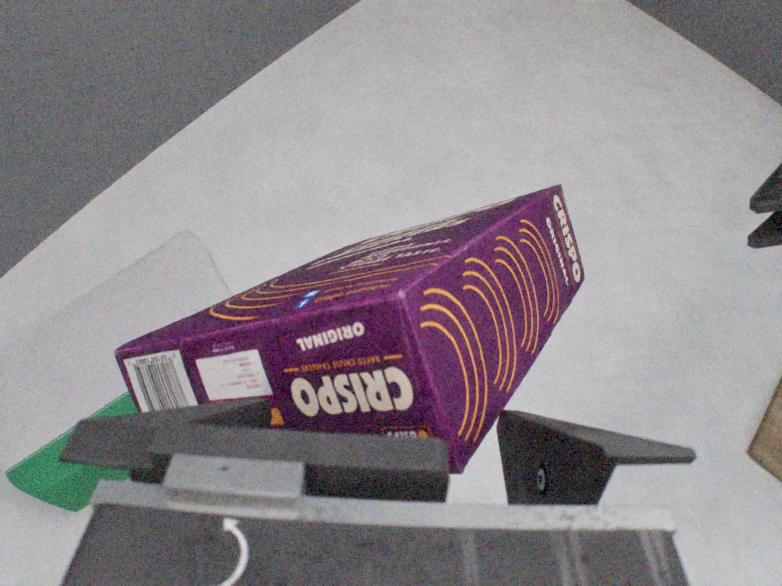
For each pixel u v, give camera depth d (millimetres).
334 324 175
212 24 546
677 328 576
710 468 518
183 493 88
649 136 681
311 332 181
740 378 559
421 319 166
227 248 564
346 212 593
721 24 718
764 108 731
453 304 185
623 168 655
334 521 89
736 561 483
